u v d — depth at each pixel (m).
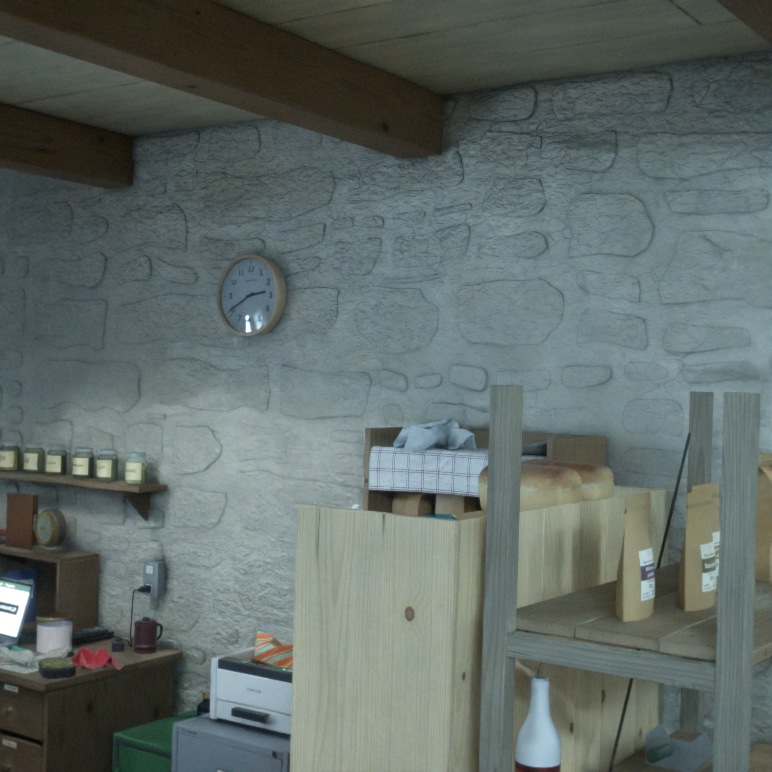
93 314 4.838
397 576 2.147
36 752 4.052
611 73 3.563
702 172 3.392
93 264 4.845
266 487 4.298
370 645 2.179
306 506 2.270
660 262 3.466
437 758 2.092
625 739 2.716
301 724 2.267
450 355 3.871
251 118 4.358
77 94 4.061
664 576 2.564
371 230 4.058
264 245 4.329
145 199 4.687
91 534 4.825
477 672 2.158
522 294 3.711
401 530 2.144
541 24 3.121
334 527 2.230
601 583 2.589
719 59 3.375
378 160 4.038
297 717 2.273
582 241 3.603
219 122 4.443
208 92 3.140
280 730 3.616
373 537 2.179
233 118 4.367
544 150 3.686
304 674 2.265
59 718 4.064
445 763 2.082
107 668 4.205
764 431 3.281
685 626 2.022
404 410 3.969
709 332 3.370
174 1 2.894
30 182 5.079
